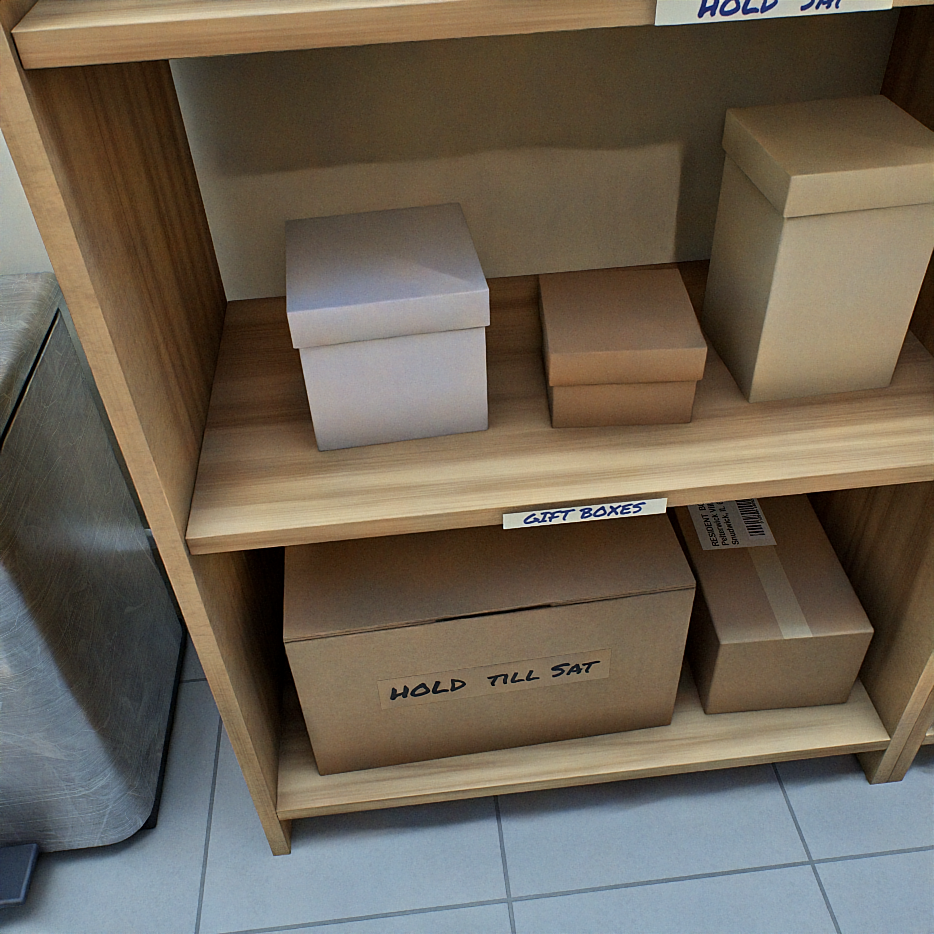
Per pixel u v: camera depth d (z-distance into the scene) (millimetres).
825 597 916
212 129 811
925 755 1010
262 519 667
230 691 765
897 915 885
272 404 770
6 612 709
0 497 681
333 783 915
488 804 986
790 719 950
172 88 755
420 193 870
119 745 880
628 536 850
